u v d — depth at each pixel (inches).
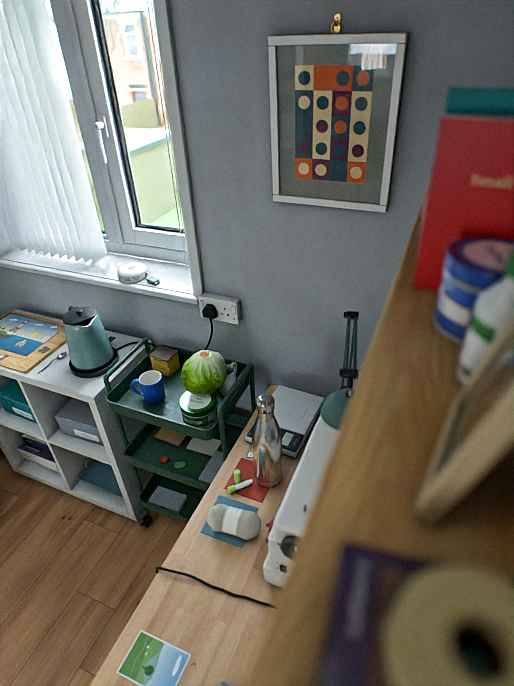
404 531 11.92
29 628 64.79
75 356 63.20
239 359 67.56
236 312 60.83
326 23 39.49
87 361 63.38
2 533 77.54
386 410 15.61
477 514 12.23
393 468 13.61
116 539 76.10
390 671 8.20
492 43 35.77
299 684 9.20
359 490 13.02
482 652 8.51
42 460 83.11
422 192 44.38
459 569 9.09
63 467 79.44
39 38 54.20
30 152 64.40
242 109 46.67
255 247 55.52
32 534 77.26
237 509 44.47
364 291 53.06
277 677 9.32
